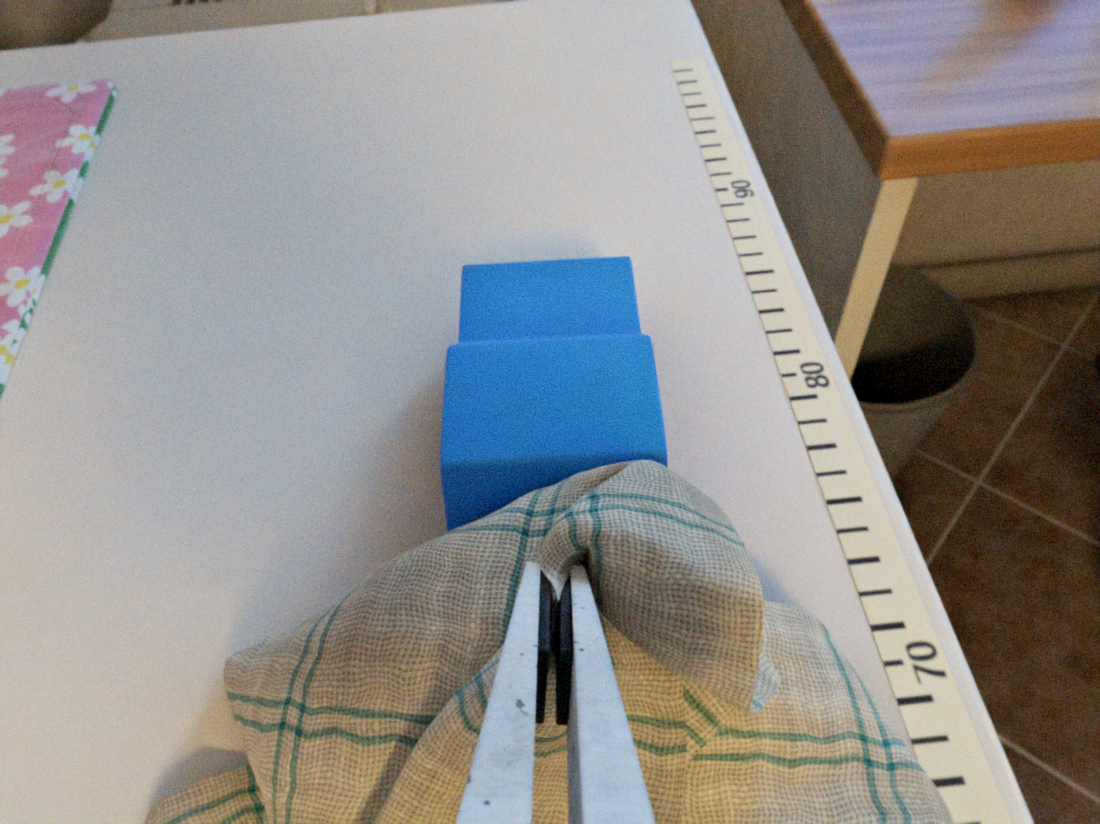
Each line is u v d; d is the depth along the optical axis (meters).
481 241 0.342
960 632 1.070
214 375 0.305
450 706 0.179
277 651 0.211
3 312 0.320
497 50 0.430
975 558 1.131
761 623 0.168
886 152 0.475
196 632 0.244
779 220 0.340
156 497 0.274
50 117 0.401
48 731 0.229
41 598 0.254
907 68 0.509
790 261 0.325
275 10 0.680
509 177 0.366
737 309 0.311
